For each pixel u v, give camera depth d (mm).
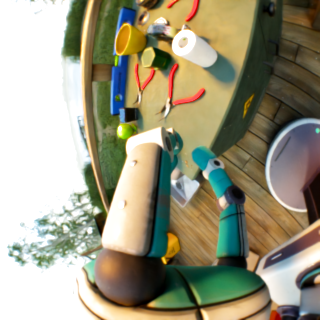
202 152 91
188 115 248
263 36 117
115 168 5256
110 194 6154
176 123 283
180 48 129
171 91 256
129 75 368
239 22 83
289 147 351
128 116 369
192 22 140
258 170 688
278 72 363
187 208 1463
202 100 209
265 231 678
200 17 122
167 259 1724
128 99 422
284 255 93
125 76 386
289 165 366
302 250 61
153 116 341
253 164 711
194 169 282
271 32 123
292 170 355
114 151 4573
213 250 1259
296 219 440
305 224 362
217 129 206
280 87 398
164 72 253
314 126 213
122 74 374
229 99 168
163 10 160
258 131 623
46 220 8630
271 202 629
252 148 691
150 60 208
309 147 258
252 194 759
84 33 228
